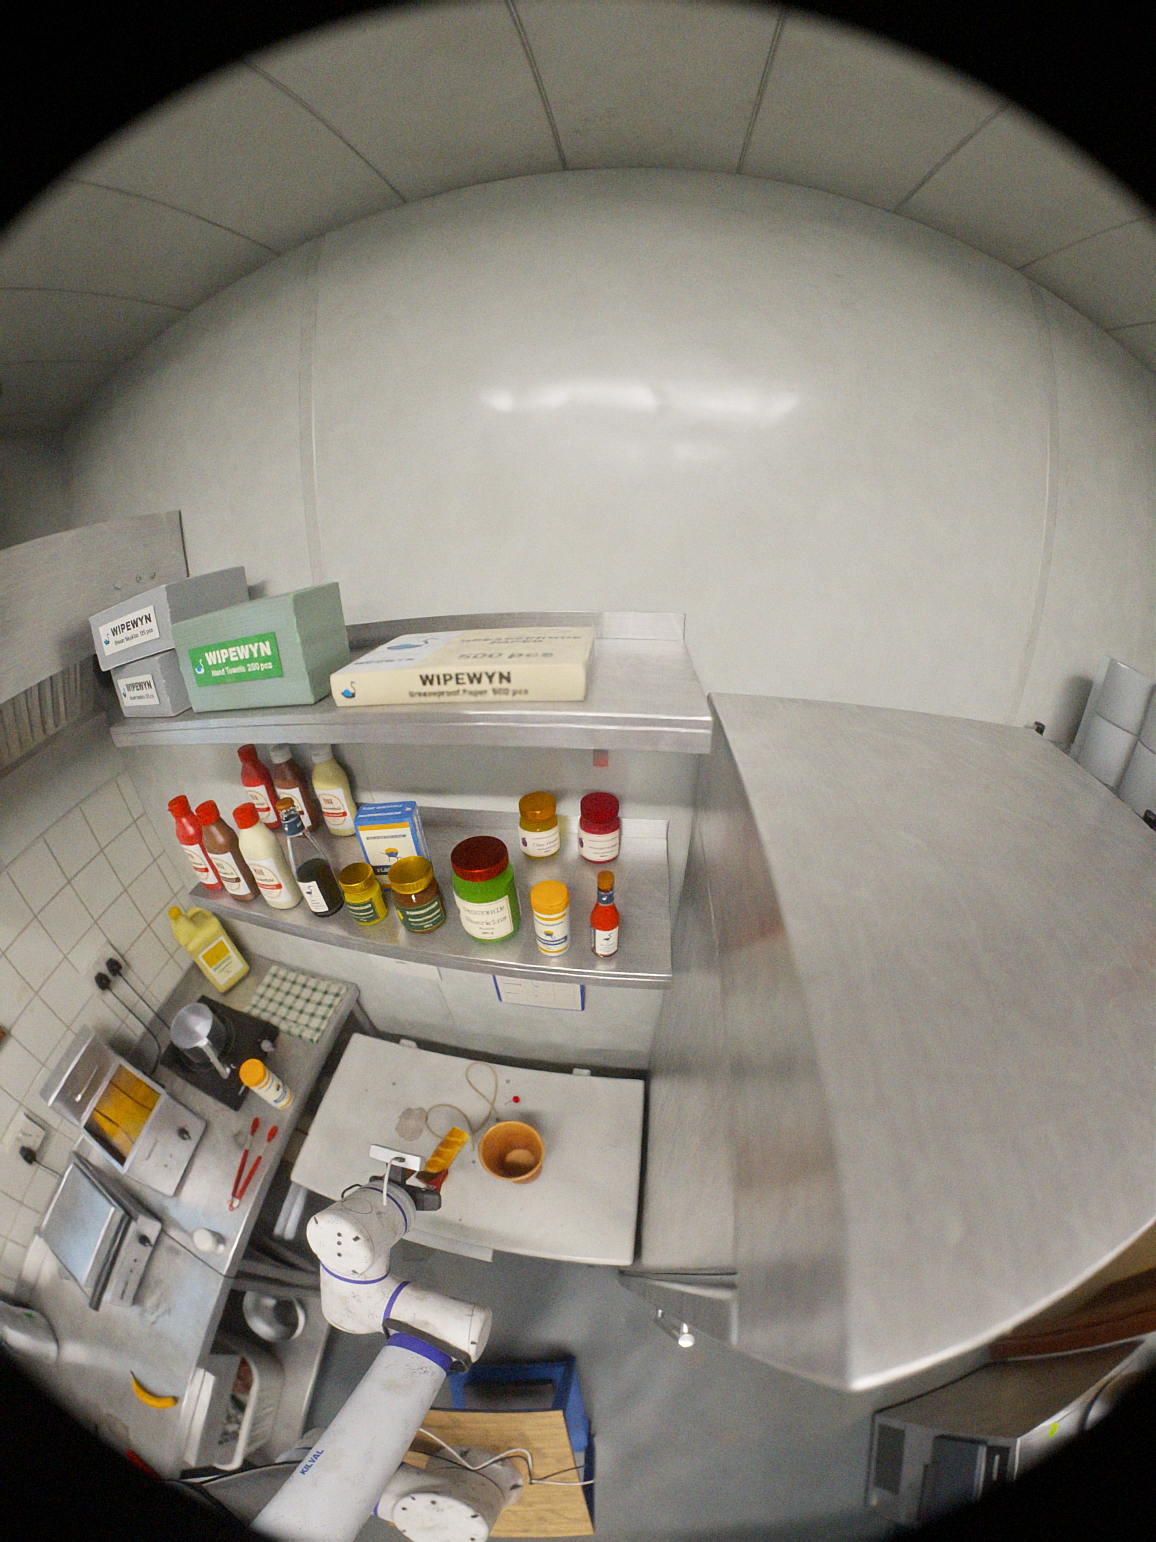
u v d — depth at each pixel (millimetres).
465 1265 1036
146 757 877
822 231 245
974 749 444
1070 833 286
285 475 524
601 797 729
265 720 419
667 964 568
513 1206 744
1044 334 211
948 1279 64
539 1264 1065
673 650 572
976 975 187
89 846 773
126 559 453
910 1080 147
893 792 360
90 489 484
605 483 522
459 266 341
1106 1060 110
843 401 406
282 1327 542
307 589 394
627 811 787
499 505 549
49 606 324
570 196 263
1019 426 337
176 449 474
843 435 434
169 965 1039
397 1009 1281
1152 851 239
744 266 314
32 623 299
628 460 502
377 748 777
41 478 383
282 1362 414
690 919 633
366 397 461
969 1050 150
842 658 603
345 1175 752
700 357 409
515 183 245
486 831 828
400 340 411
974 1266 63
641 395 450
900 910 239
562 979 579
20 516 368
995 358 286
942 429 388
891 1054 161
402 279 348
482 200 265
